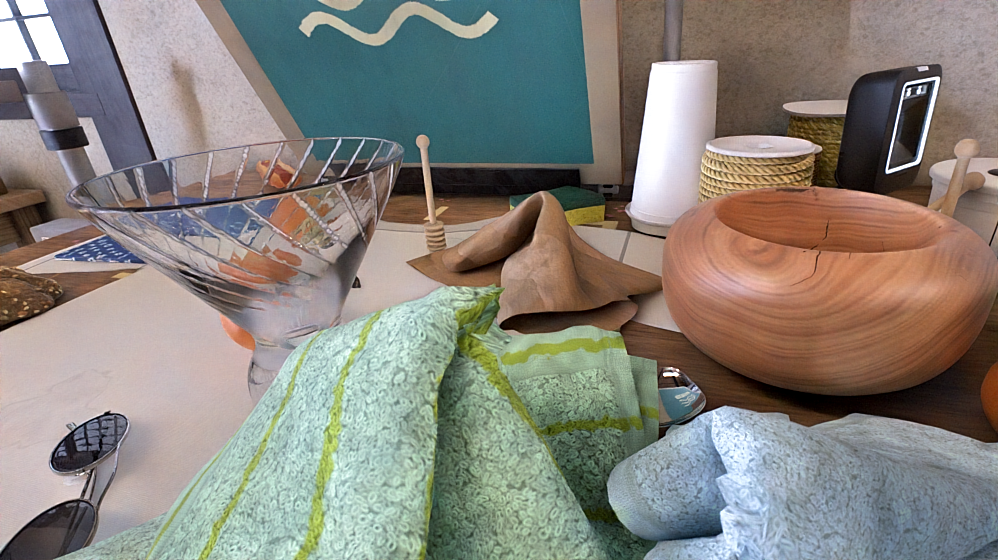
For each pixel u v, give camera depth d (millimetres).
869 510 125
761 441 121
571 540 128
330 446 124
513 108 542
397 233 554
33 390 329
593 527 174
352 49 532
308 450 128
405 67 534
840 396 276
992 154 565
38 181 1096
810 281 223
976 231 356
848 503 122
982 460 187
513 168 609
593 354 204
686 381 277
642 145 485
